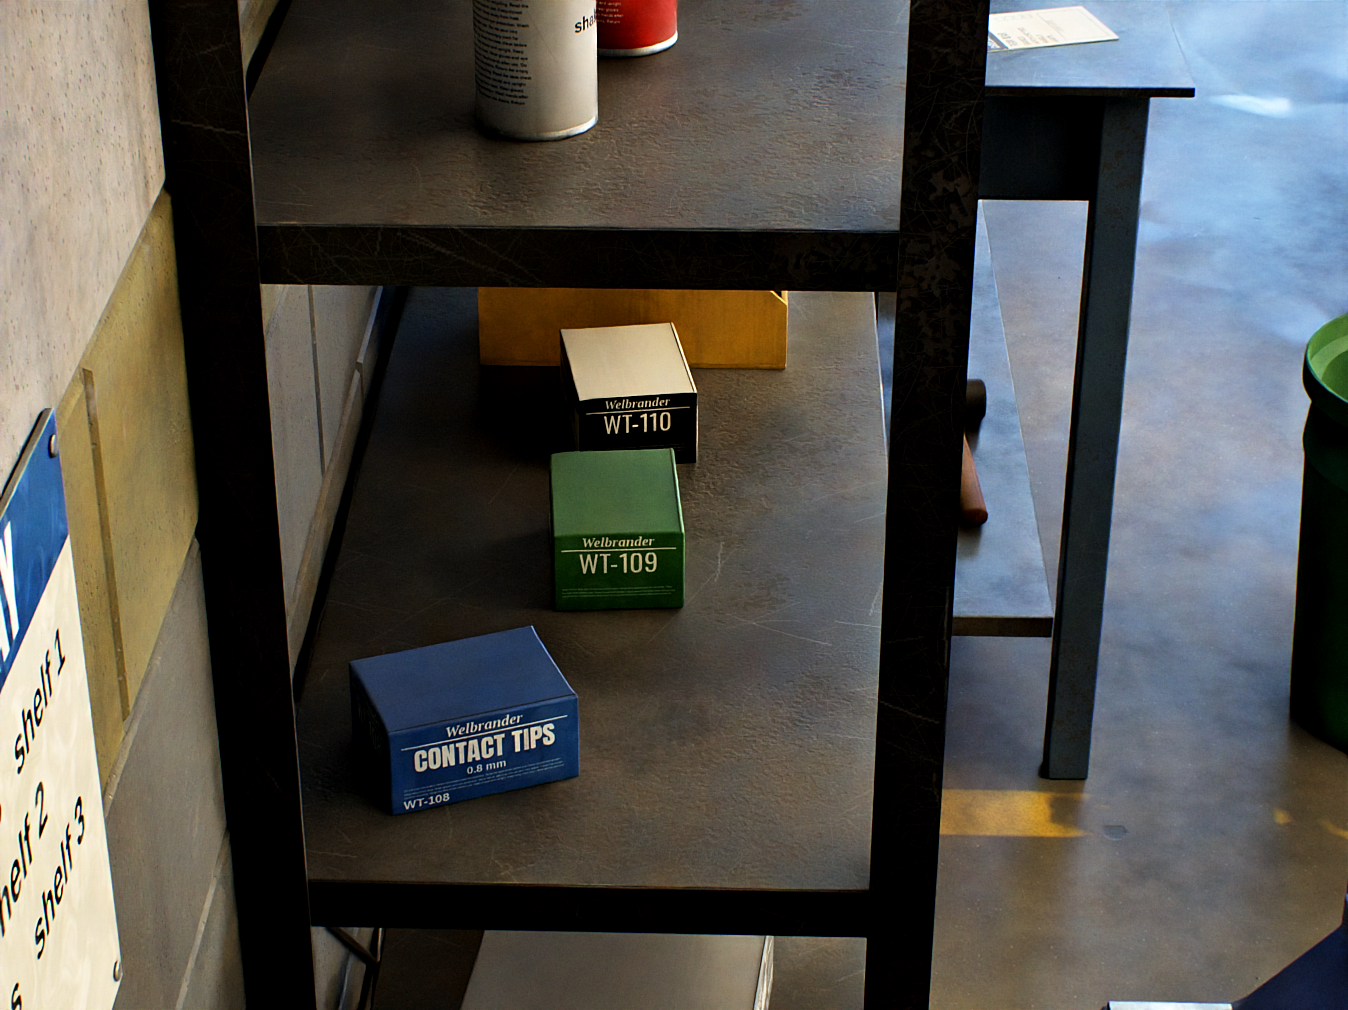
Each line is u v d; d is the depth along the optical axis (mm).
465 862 1646
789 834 1669
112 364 1286
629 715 1780
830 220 1425
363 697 1704
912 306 1428
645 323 2188
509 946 2034
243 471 1490
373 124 1541
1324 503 3289
